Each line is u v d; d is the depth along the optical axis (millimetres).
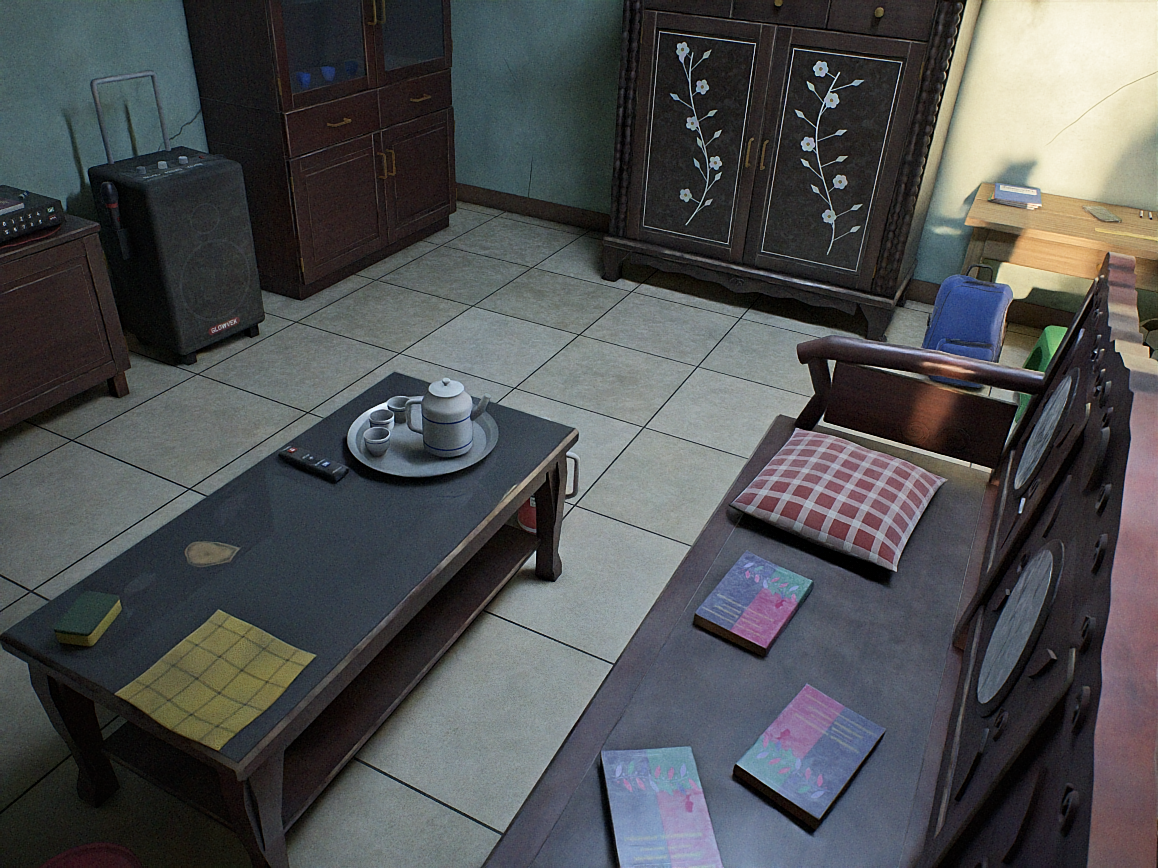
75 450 2767
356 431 2067
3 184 2903
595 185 4485
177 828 1726
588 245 4423
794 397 3239
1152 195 3425
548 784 1348
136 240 3019
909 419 2101
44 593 2242
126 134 3242
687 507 2658
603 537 2523
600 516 2603
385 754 1888
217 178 3067
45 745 1870
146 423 2911
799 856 1265
